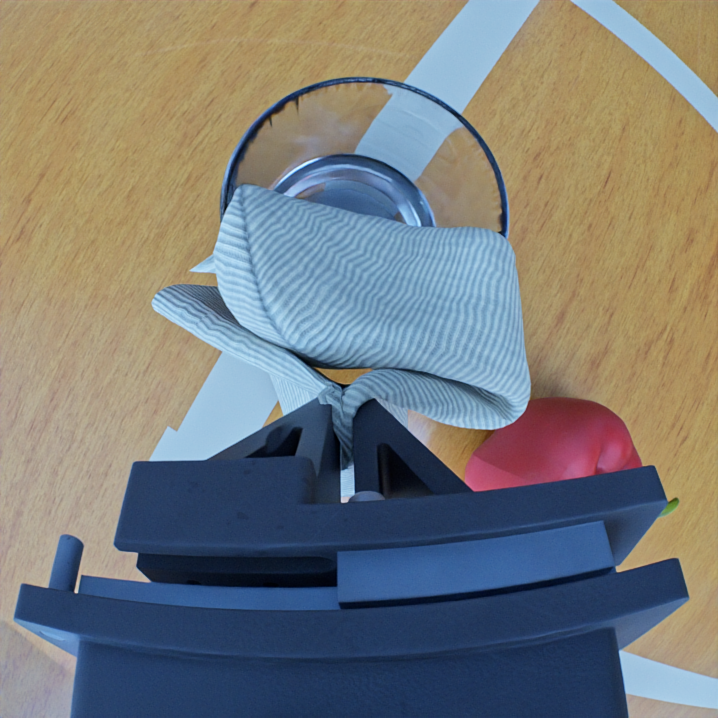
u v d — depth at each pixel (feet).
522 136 0.806
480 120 0.796
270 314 0.428
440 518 0.231
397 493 0.405
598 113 0.820
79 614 0.201
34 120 0.708
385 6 0.762
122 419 0.768
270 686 0.188
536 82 0.802
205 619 0.201
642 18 0.819
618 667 0.177
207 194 0.759
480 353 0.427
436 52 0.778
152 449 0.777
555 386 0.842
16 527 0.755
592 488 0.231
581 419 0.638
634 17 0.817
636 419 0.868
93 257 0.744
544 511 0.226
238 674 0.192
